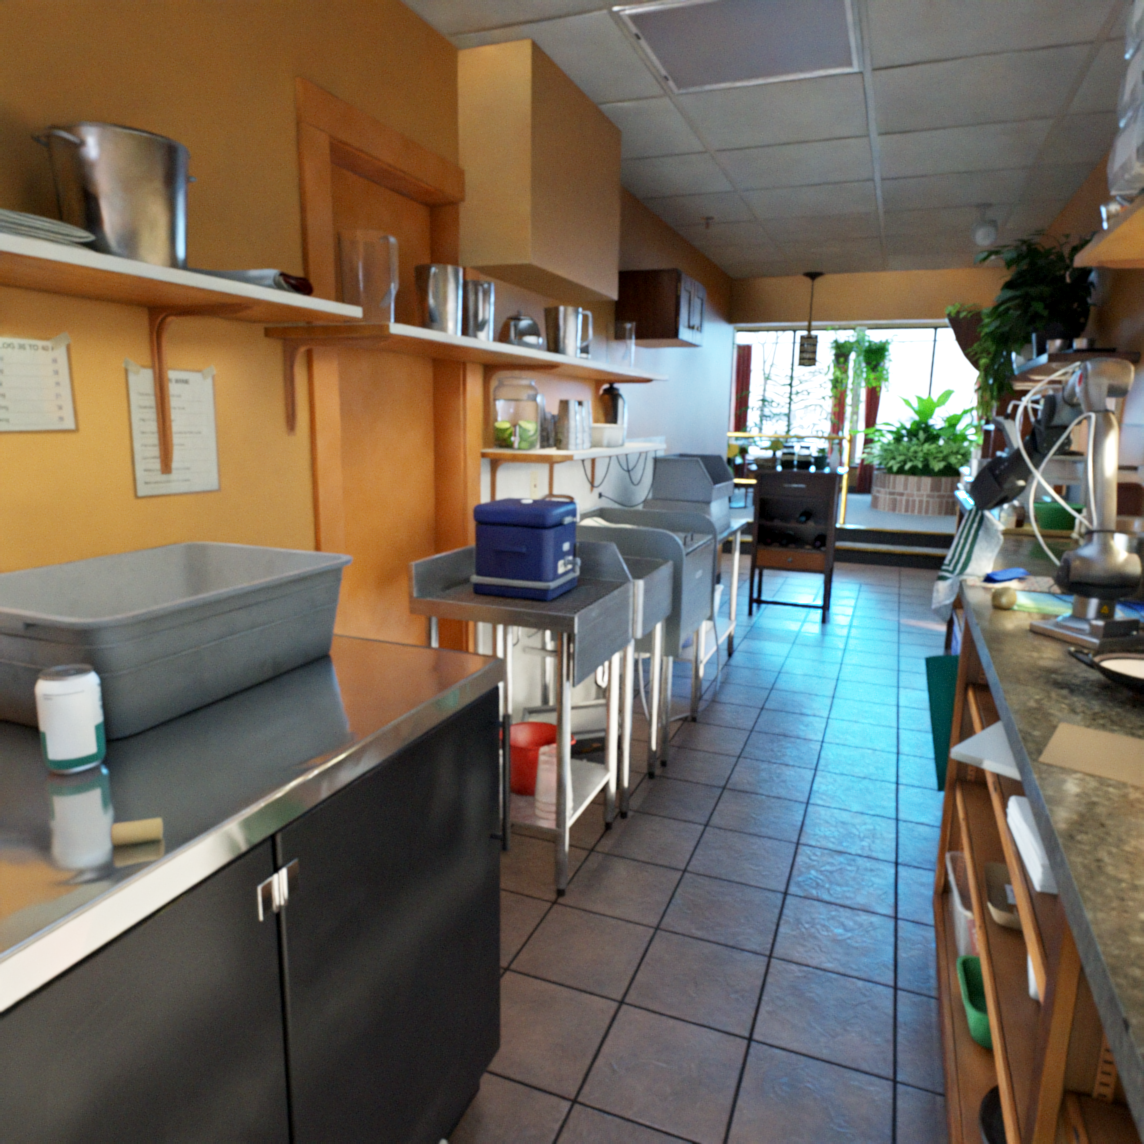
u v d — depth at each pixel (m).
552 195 2.486
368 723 1.145
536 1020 1.863
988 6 2.053
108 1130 0.758
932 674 2.091
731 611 4.639
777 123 2.895
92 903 0.719
